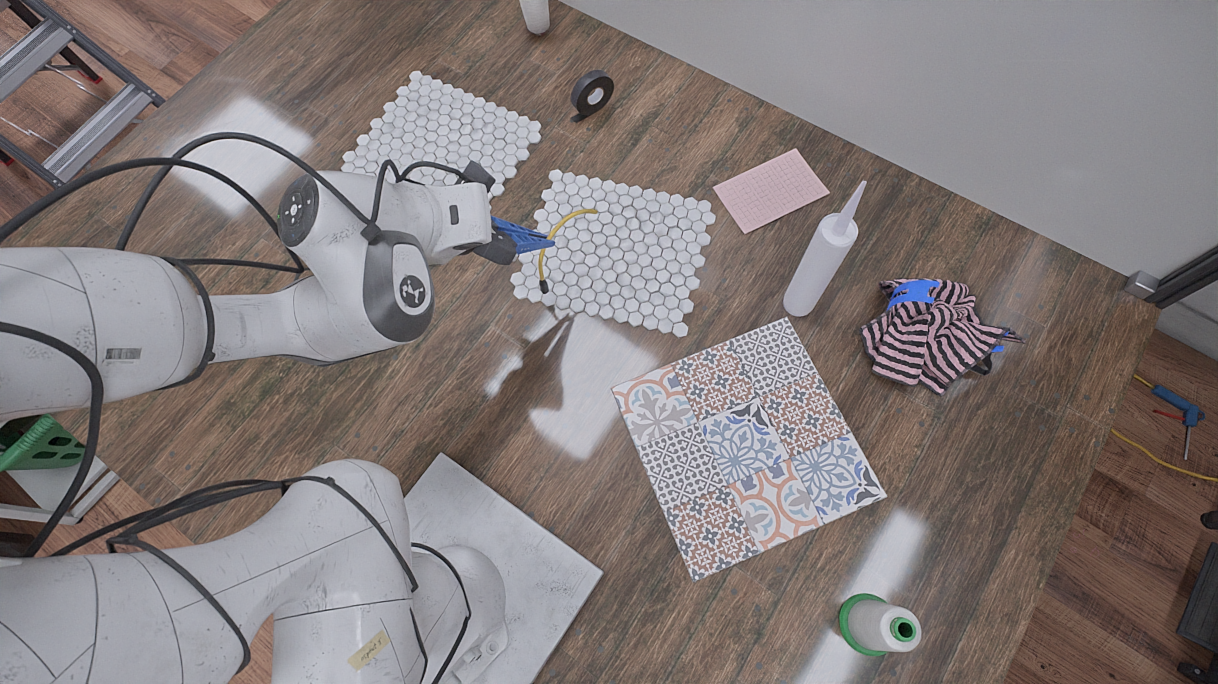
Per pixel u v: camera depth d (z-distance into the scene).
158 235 1.112
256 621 0.440
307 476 0.545
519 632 0.839
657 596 0.865
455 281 1.054
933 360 0.934
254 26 1.287
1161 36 0.722
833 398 0.955
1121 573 1.644
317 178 0.564
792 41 1.024
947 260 1.031
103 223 1.126
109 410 0.996
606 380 0.980
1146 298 0.985
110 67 2.041
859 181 1.093
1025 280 1.013
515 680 0.818
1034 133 0.907
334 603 0.499
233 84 1.232
